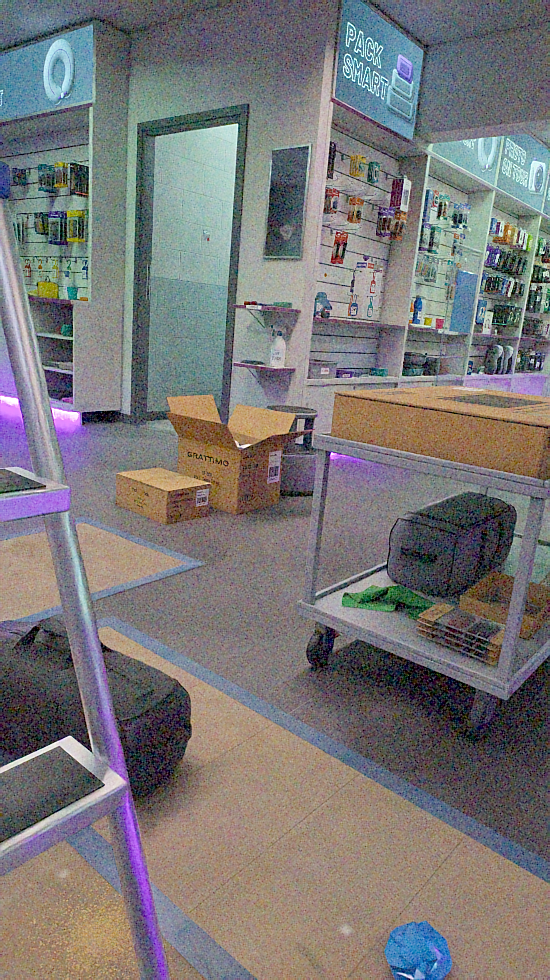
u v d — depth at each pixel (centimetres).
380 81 407.4
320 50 364.2
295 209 389.1
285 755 137.0
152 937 59.5
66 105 464.2
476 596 182.7
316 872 108.4
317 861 110.6
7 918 95.9
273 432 325.9
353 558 258.1
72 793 54.1
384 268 499.1
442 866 111.7
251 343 427.7
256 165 403.4
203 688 159.1
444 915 102.3
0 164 55.6
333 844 114.5
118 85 455.4
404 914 101.9
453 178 532.8
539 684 174.4
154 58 442.6
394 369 511.1
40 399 57.4
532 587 185.6
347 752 139.5
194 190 523.8
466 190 571.3
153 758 117.4
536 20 389.0
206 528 279.6
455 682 171.9
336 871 108.9
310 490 345.4
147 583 218.1
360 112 398.0
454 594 187.9
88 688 58.2
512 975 93.6
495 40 408.7
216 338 580.2
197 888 103.5
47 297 505.4
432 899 105.0
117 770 58.8
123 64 454.7
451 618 159.0
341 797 126.1
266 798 124.2
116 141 464.0
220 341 584.9
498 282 620.1
